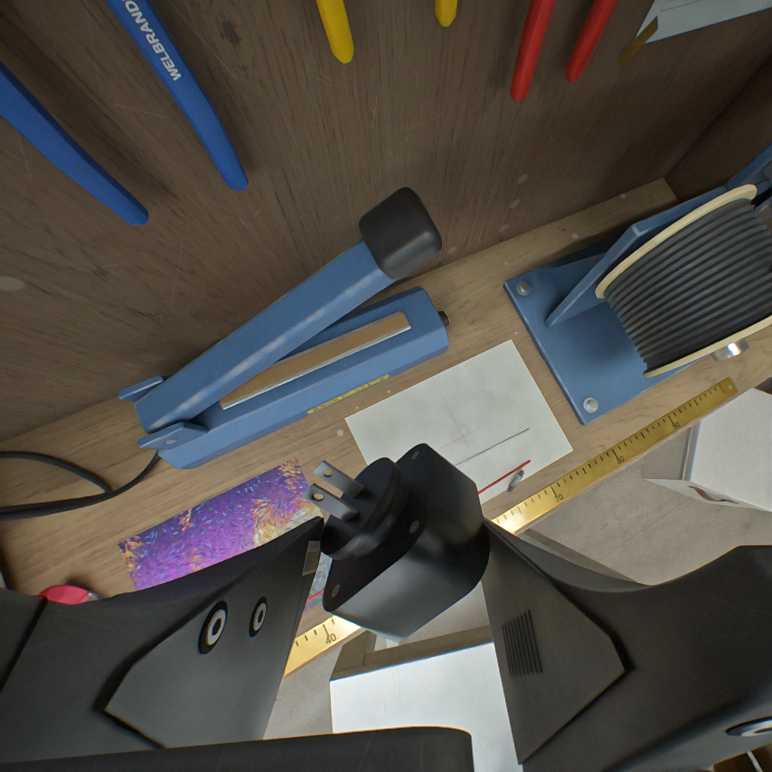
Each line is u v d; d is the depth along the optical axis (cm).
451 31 20.6
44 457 35.0
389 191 29.7
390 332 38.0
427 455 13.4
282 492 38.0
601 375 45.3
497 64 23.9
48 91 15.0
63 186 18.3
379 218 23.5
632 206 52.9
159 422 29.7
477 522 12.4
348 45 16.9
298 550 10.2
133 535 35.3
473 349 44.6
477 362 44.3
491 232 44.3
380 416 41.2
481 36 21.7
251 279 31.2
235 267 29.1
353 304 26.9
